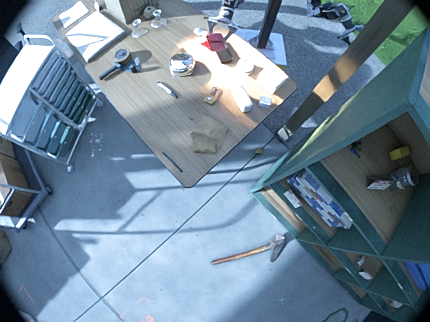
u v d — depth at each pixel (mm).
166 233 1599
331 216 1006
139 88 1034
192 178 958
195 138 946
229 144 1000
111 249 1535
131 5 1019
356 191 685
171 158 970
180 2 1192
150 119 1002
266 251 1616
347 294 1553
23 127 959
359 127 400
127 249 1547
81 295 1409
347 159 707
